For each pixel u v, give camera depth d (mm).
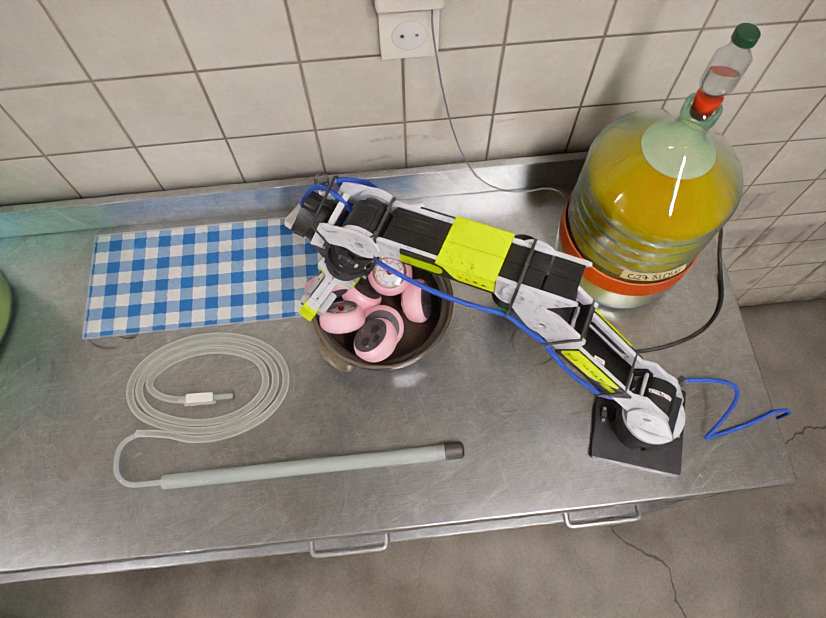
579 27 890
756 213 1459
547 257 720
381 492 984
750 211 1447
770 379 1941
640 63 968
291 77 920
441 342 1084
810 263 1767
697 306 1107
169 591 1712
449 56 915
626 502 976
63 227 1162
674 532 1763
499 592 1705
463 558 1741
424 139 1084
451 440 1015
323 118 1008
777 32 936
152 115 960
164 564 1536
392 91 969
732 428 1013
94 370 1068
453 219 751
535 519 1572
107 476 996
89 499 982
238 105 961
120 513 973
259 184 1122
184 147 1036
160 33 823
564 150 1156
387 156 1117
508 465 999
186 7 791
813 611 1678
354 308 994
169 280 1135
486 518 968
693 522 1773
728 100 1072
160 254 1157
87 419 1034
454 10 840
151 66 872
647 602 1692
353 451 1010
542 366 1065
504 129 1082
